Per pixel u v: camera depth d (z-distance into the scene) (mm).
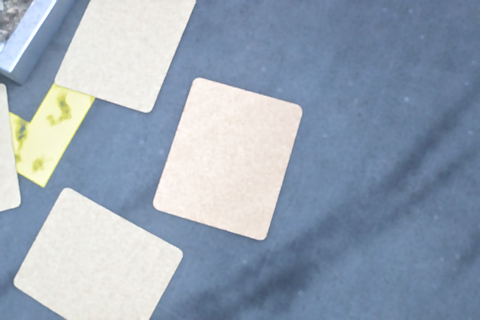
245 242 919
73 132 975
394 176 933
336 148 948
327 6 1011
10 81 1006
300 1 1016
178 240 924
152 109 979
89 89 991
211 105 972
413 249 903
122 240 926
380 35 993
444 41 986
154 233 929
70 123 980
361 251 906
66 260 922
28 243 933
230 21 1012
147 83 988
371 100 965
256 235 916
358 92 970
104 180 953
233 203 932
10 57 952
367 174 936
